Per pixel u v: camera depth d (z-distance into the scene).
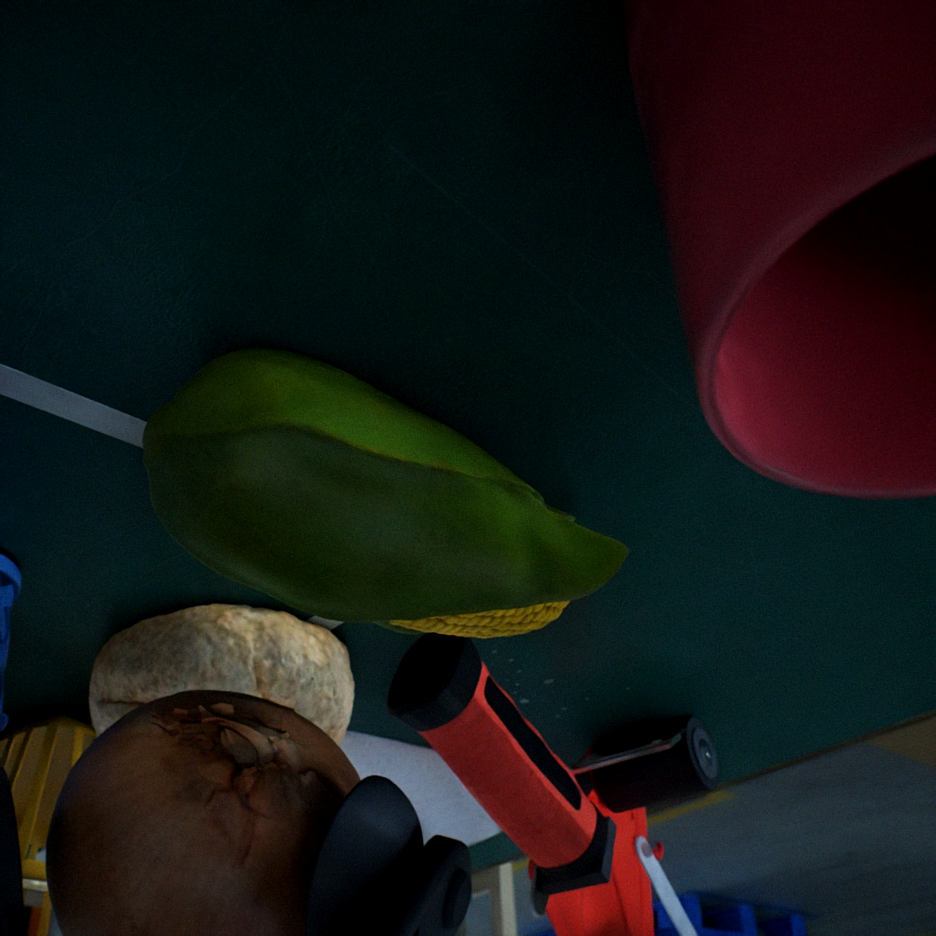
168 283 0.268
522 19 0.214
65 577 0.386
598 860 0.442
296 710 0.400
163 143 0.234
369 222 0.255
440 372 0.302
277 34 0.214
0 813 0.251
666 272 0.274
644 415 0.323
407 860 0.226
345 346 0.291
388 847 0.222
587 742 0.548
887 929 4.823
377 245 0.261
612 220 0.258
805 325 0.199
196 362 0.293
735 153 0.143
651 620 0.437
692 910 4.086
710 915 4.361
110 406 0.307
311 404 0.259
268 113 0.229
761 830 3.417
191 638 0.391
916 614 0.444
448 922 0.221
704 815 3.254
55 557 0.374
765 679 0.493
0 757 0.516
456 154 0.240
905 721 0.546
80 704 0.478
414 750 0.543
